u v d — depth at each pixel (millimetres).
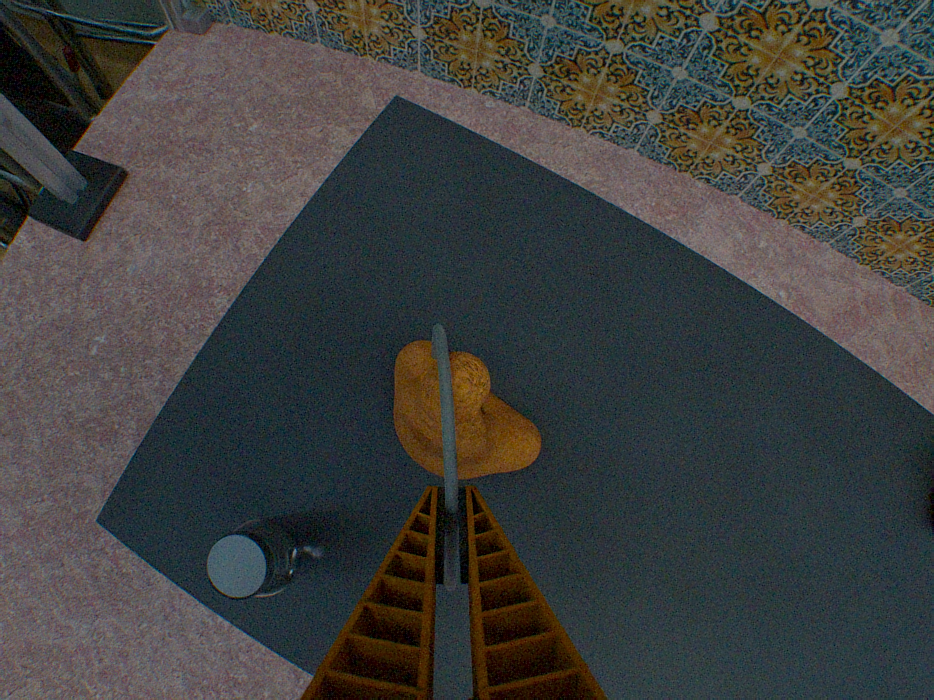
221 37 373
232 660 257
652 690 269
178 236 322
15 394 283
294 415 297
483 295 326
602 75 313
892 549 301
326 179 340
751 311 340
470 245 335
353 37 356
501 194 347
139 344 301
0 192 884
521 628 97
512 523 290
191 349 303
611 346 324
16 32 534
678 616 282
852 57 220
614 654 273
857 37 209
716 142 325
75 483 274
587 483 300
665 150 353
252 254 323
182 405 292
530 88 348
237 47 371
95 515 270
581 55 304
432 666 95
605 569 287
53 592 254
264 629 262
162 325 305
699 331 332
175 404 292
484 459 255
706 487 304
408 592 104
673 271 343
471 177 349
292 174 341
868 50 212
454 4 300
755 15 227
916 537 305
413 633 94
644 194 359
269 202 334
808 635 282
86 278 309
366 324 315
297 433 294
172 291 312
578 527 292
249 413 295
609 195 356
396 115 359
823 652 279
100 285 309
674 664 274
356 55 374
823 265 359
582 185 356
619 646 275
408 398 201
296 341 309
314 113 356
